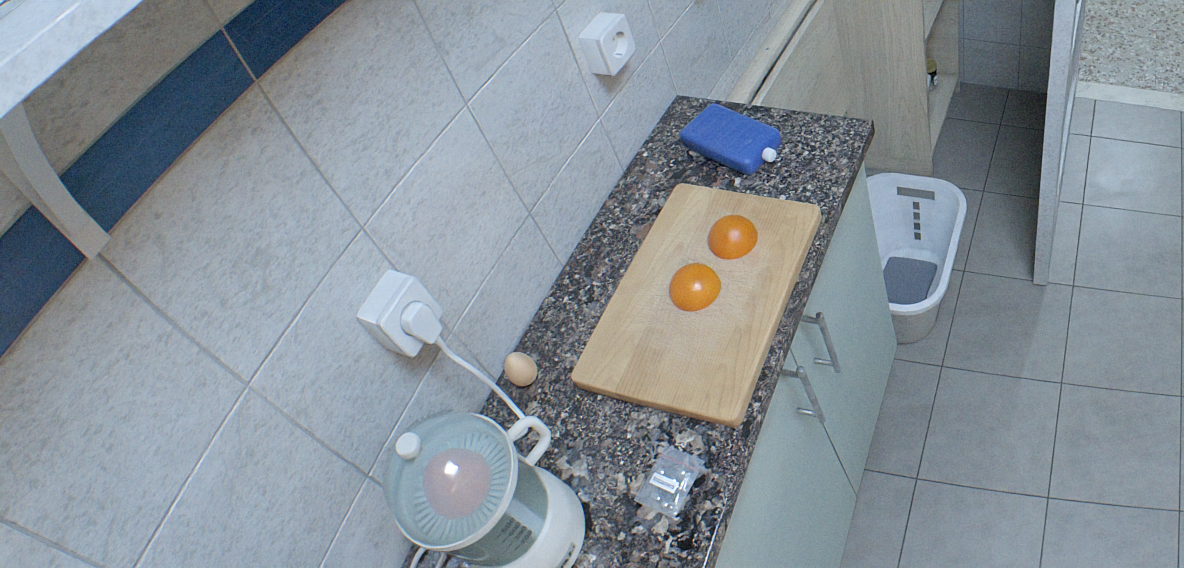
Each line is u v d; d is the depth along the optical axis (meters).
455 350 0.727
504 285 0.821
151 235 0.344
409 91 0.633
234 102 0.420
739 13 1.450
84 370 0.280
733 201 1.049
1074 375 1.918
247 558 0.408
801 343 1.069
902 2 1.916
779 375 0.909
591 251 0.971
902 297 1.994
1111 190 2.417
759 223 1.026
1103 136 2.598
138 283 0.331
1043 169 1.782
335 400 0.539
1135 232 2.299
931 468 1.684
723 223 0.975
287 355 0.482
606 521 0.707
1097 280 2.152
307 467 0.495
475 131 0.748
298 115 0.491
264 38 0.443
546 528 0.624
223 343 0.411
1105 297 2.111
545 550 0.616
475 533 0.519
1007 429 1.784
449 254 0.716
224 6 0.397
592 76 0.982
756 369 0.865
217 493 0.388
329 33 0.517
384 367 0.611
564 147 0.934
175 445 0.353
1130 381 1.922
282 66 0.467
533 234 0.878
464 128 0.728
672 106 1.211
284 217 0.481
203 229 0.394
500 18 0.767
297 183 0.495
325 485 0.515
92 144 0.292
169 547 0.331
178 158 0.368
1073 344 1.987
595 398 0.812
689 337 0.877
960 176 2.390
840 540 1.350
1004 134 2.553
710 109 1.167
